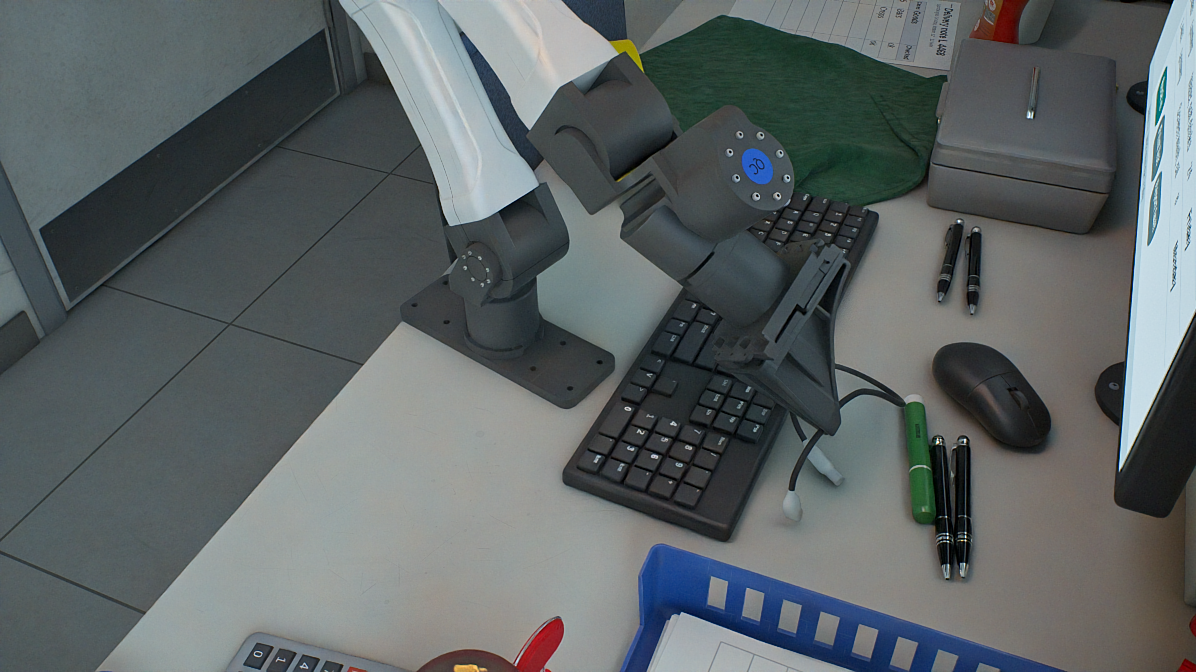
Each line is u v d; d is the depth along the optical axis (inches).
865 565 29.33
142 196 87.81
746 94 49.43
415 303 37.63
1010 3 47.38
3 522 67.94
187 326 82.51
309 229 92.26
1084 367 35.32
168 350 80.39
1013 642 27.45
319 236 91.45
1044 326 36.93
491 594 28.73
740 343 27.85
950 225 41.16
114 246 86.34
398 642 27.63
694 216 25.55
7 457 72.21
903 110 47.78
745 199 24.40
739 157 24.70
